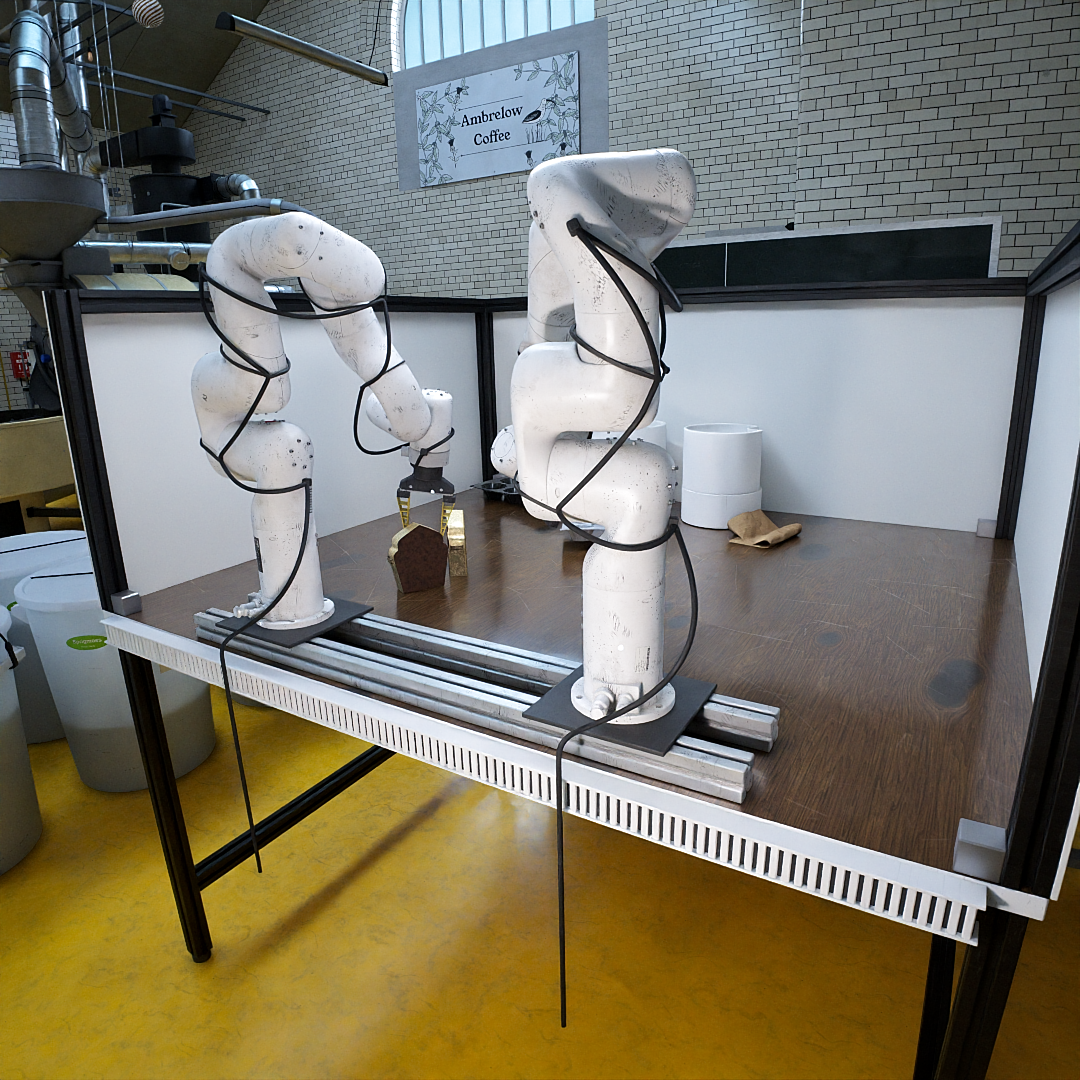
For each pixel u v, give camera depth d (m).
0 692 1.821
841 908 1.695
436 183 9.467
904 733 0.869
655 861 1.883
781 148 7.330
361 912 1.732
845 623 1.202
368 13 9.366
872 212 5.707
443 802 2.153
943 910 0.620
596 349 0.714
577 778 0.811
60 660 2.062
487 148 8.970
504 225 9.161
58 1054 1.348
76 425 1.239
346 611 1.190
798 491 1.902
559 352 0.747
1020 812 0.595
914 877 0.640
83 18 7.053
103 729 2.132
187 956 1.598
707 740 0.872
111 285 5.029
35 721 2.466
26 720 2.456
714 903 1.732
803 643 1.131
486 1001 1.483
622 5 7.740
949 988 1.217
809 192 5.905
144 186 7.005
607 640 0.819
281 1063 1.346
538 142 8.613
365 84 9.675
